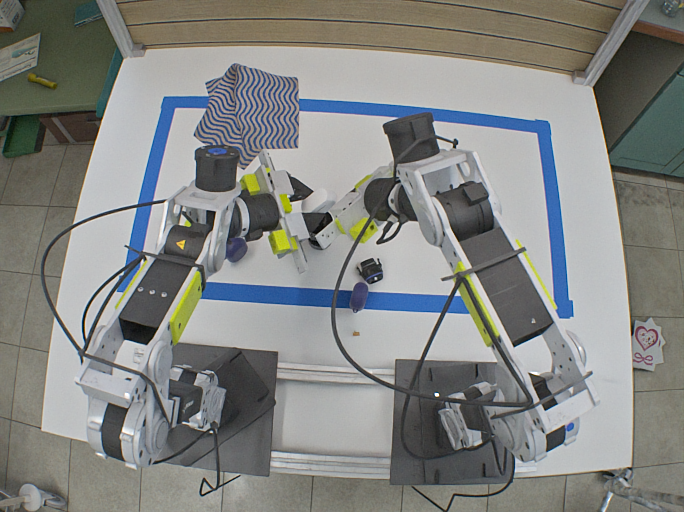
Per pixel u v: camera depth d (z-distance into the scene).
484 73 1.147
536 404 0.409
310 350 0.929
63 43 1.680
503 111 1.110
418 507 1.526
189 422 0.697
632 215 1.884
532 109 1.115
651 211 1.893
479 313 0.453
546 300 0.463
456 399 0.438
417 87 1.126
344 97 1.113
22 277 1.765
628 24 0.915
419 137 0.556
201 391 0.650
